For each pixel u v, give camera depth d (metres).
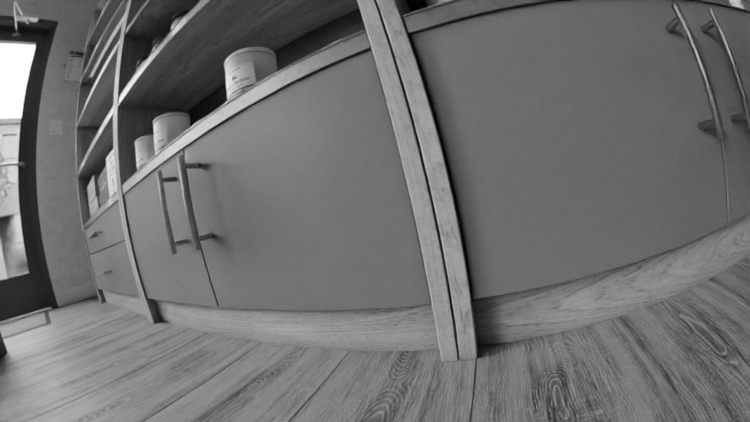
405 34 0.280
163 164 0.498
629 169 0.207
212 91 0.803
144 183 0.547
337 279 0.355
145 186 0.545
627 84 0.194
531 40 0.234
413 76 0.283
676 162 0.176
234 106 0.393
